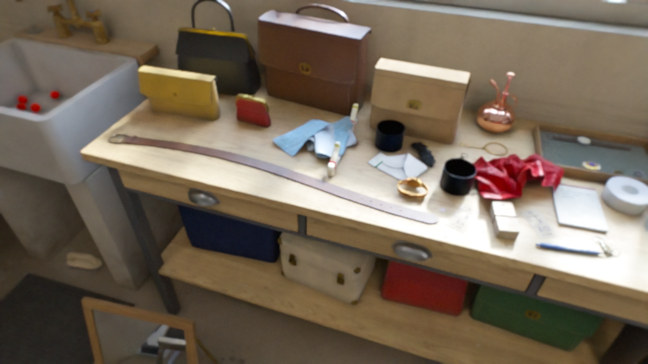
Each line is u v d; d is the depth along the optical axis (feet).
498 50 4.129
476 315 4.671
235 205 3.910
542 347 4.498
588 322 4.066
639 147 4.021
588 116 4.238
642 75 3.856
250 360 5.400
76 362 5.360
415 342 4.538
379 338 4.571
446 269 3.521
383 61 3.977
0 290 6.173
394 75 3.863
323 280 4.815
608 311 3.226
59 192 6.460
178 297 6.090
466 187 3.488
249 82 4.647
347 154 3.975
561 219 3.317
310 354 5.461
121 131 4.249
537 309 4.222
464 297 4.955
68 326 5.730
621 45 3.764
